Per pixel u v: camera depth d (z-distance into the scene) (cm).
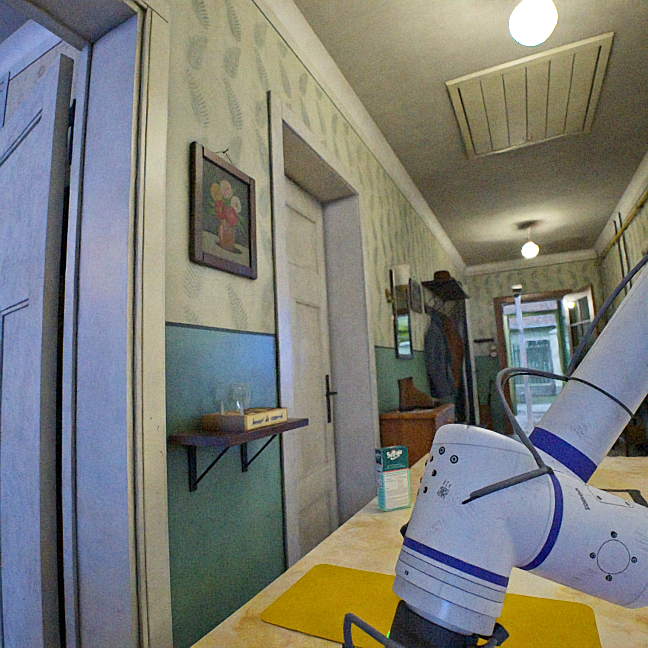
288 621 64.3
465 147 304.5
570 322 595.9
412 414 227.7
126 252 94.8
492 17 186.4
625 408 48.4
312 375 220.7
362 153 261.8
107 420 92.7
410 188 369.3
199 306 114.6
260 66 157.6
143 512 89.1
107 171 101.4
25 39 180.0
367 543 94.6
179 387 104.8
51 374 103.3
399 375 283.7
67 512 95.0
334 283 243.8
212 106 128.3
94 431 94.5
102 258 98.8
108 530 89.6
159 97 105.3
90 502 93.2
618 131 286.4
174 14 115.8
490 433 38.1
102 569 89.5
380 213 283.3
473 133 284.0
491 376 653.0
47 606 94.8
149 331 95.7
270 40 167.0
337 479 231.6
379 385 244.0
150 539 89.2
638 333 50.1
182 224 111.7
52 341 104.4
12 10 165.5
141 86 101.6
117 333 93.6
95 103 107.3
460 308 561.8
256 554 125.0
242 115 143.1
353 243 240.6
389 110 257.2
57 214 108.7
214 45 132.1
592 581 34.8
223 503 114.6
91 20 103.9
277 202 155.9
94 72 109.3
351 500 226.6
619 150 313.7
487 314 664.5
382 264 274.6
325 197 244.7
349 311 237.8
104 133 103.8
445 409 247.4
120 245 96.1
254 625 64.1
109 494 90.3
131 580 85.6
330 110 219.7
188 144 116.8
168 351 102.8
